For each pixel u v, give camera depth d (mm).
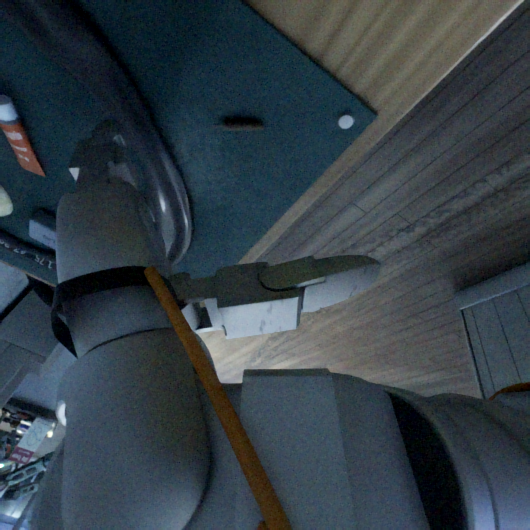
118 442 76
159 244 155
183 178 279
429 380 2240
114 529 66
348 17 174
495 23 163
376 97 200
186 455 75
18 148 283
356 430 78
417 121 1002
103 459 74
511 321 1243
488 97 912
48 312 1564
